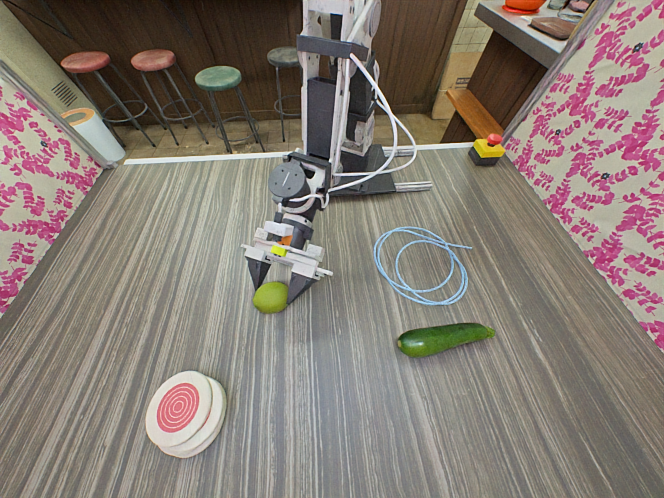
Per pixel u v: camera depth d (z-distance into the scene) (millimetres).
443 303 480
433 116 2152
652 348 440
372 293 500
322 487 338
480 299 492
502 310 479
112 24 1550
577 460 354
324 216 617
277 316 473
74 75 1534
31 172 539
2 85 500
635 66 447
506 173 710
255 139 1955
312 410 388
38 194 549
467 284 507
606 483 341
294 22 1610
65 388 405
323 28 330
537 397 397
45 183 565
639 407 390
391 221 608
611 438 368
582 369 421
